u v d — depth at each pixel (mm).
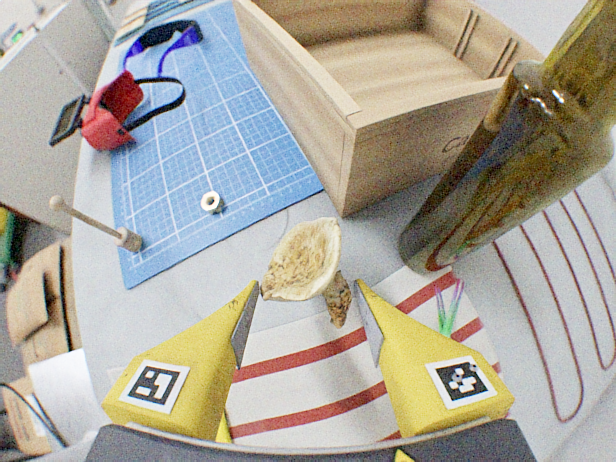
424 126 135
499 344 177
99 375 178
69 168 636
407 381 64
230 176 241
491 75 259
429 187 231
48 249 919
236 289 207
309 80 134
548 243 205
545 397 151
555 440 129
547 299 185
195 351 73
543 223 213
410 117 120
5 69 238
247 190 235
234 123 266
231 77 299
